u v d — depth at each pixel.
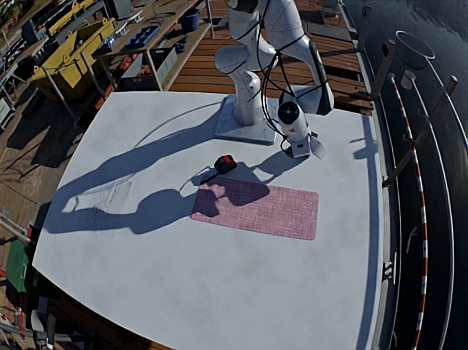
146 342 1.311
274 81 2.491
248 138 1.116
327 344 0.668
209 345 0.702
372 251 0.826
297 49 0.620
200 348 0.697
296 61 2.678
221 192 1.004
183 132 1.183
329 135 1.117
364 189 0.963
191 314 0.765
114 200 1.017
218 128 1.155
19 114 2.962
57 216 0.989
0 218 1.852
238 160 1.077
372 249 0.830
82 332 1.302
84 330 1.314
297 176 1.018
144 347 1.290
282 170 1.037
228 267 0.850
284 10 0.541
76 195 1.045
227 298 0.792
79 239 0.924
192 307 0.779
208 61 2.780
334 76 2.512
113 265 0.864
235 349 0.692
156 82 2.005
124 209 0.992
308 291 0.782
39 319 1.157
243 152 1.097
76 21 3.007
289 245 0.875
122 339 1.311
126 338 1.318
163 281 0.831
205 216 0.955
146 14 2.128
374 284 0.759
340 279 0.789
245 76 0.949
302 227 0.905
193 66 2.747
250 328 0.730
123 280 0.832
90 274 0.841
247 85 0.962
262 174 1.034
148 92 1.379
